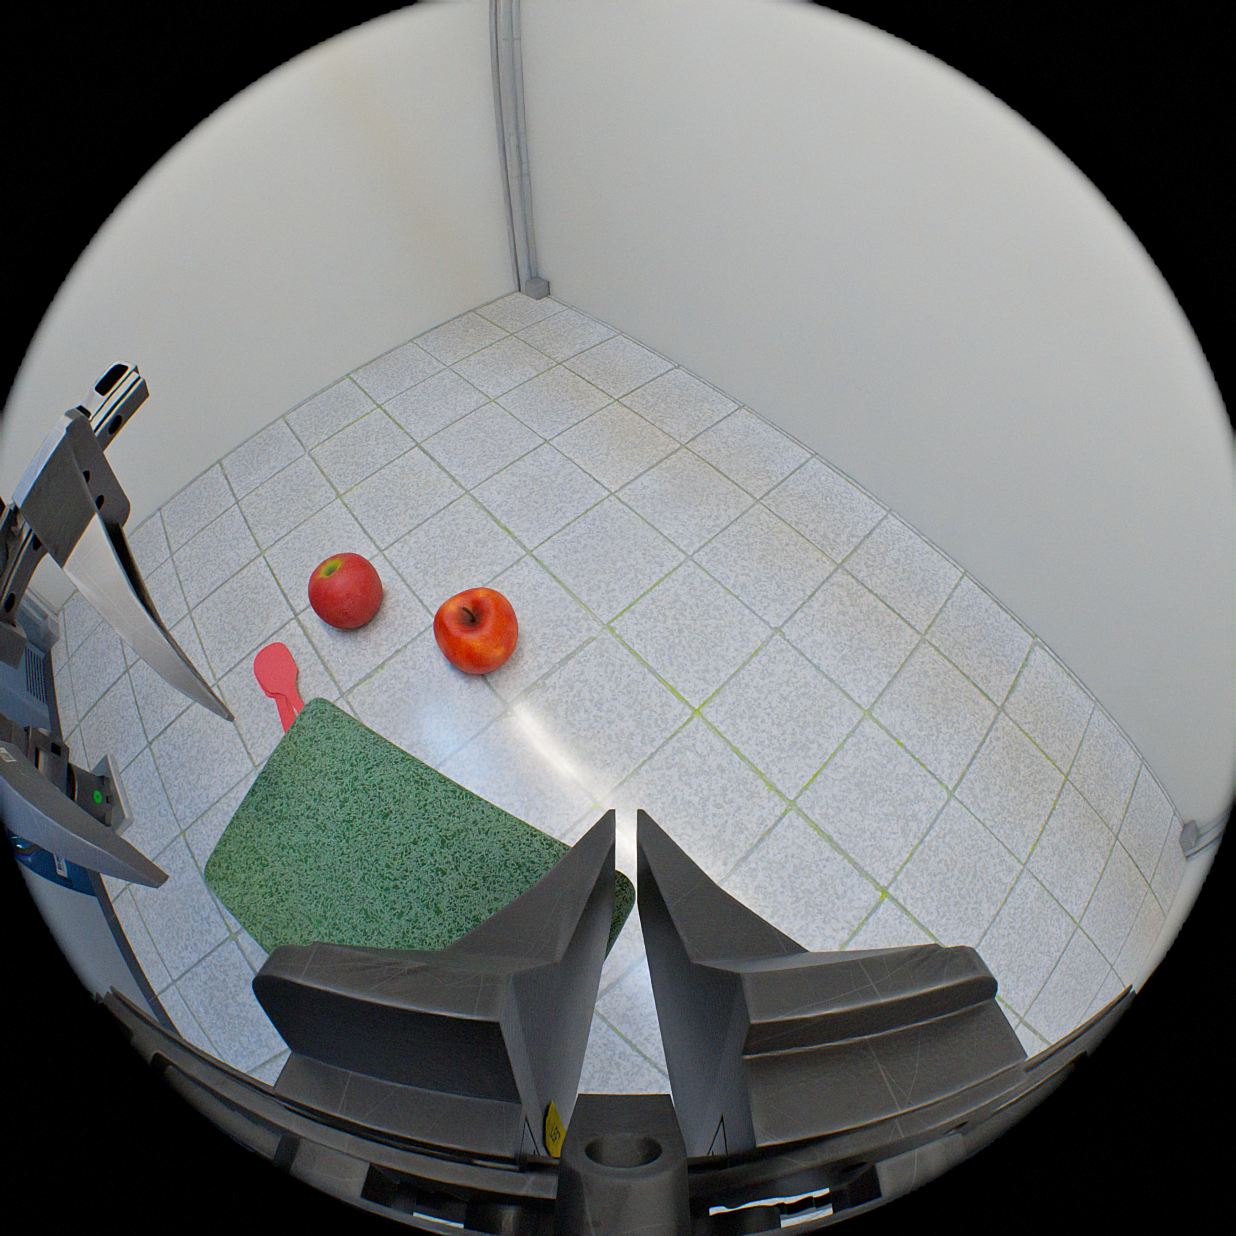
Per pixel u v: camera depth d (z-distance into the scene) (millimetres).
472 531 529
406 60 347
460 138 503
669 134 413
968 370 377
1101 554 361
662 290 593
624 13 290
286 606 487
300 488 564
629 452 583
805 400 550
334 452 591
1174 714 341
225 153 300
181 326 432
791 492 558
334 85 320
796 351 514
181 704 432
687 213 482
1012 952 326
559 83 430
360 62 308
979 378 373
